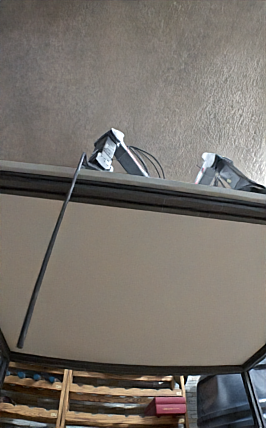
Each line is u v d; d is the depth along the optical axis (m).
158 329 0.890
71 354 1.044
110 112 1.551
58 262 0.681
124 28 1.259
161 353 1.021
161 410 1.221
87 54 1.339
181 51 1.320
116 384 1.598
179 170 1.781
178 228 0.604
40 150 1.710
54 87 1.453
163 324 0.868
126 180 0.530
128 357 1.047
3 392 1.429
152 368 1.095
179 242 0.631
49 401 1.441
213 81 1.413
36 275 0.718
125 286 0.737
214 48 1.298
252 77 1.389
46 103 1.513
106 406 1.468
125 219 0.590
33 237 0.629
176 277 0.711
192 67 1.371
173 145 1.673
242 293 0.762
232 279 0.719
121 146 0.922
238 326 0.891
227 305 0.801
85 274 0.708
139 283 0.728
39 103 1.513
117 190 0.509
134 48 1.324
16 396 1.427
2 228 0.614
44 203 0.567
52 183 0.498
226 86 1.430
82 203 0.566
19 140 1.663
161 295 0.763
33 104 1.516
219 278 0.715
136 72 1.406
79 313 0.832
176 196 0.522
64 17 1.215
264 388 1.133
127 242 0.633
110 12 1.206
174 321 0.856
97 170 0.589
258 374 1.214
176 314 0.828
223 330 0.906
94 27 1.251
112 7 1.191
